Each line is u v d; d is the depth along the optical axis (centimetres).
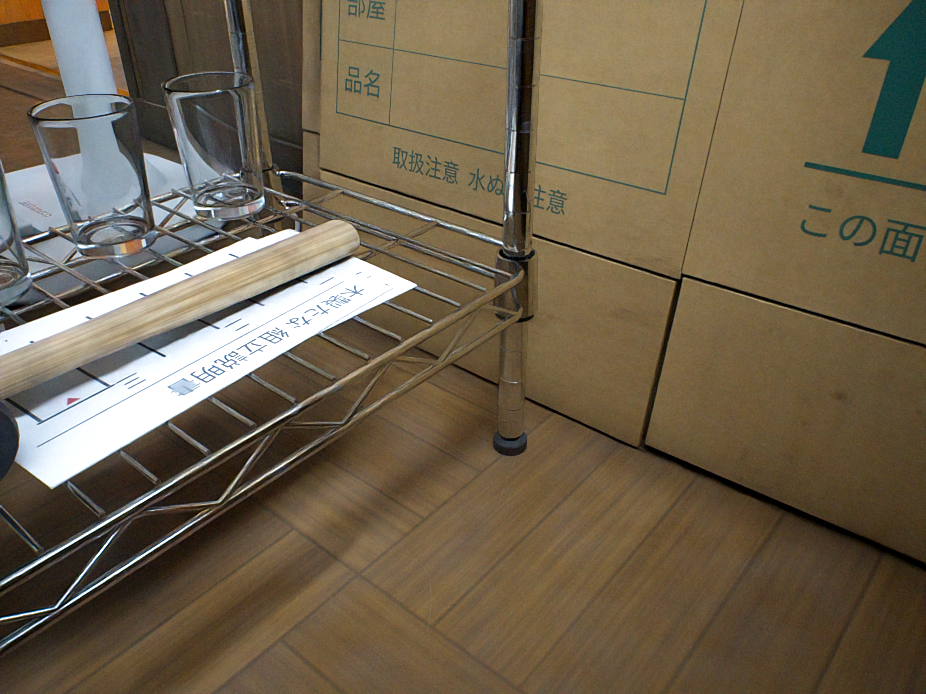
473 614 46.9
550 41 55.1
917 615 46.7
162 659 44.3
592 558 50.6
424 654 44.5
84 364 37.7
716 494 55.7
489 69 59.0
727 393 53.9
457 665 43.9
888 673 43.3
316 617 46.8
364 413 41.9
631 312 56.8
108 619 46.7
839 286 47.5
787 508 54.5
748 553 50.9
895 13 41.9
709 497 55.5
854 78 43.9
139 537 52.4
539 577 49.3
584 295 59.0
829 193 46.4
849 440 49.8
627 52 51.7
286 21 95.8
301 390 67.1
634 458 59.2
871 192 45.0
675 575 49.4
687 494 55.7
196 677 43.3
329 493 56.0
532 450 60.0
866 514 50.5
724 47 47.7
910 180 43.7
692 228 52.1
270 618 46.7
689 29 48.7
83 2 85.3
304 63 74.9
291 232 54.7
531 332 63.3
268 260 45.3
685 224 52.3
